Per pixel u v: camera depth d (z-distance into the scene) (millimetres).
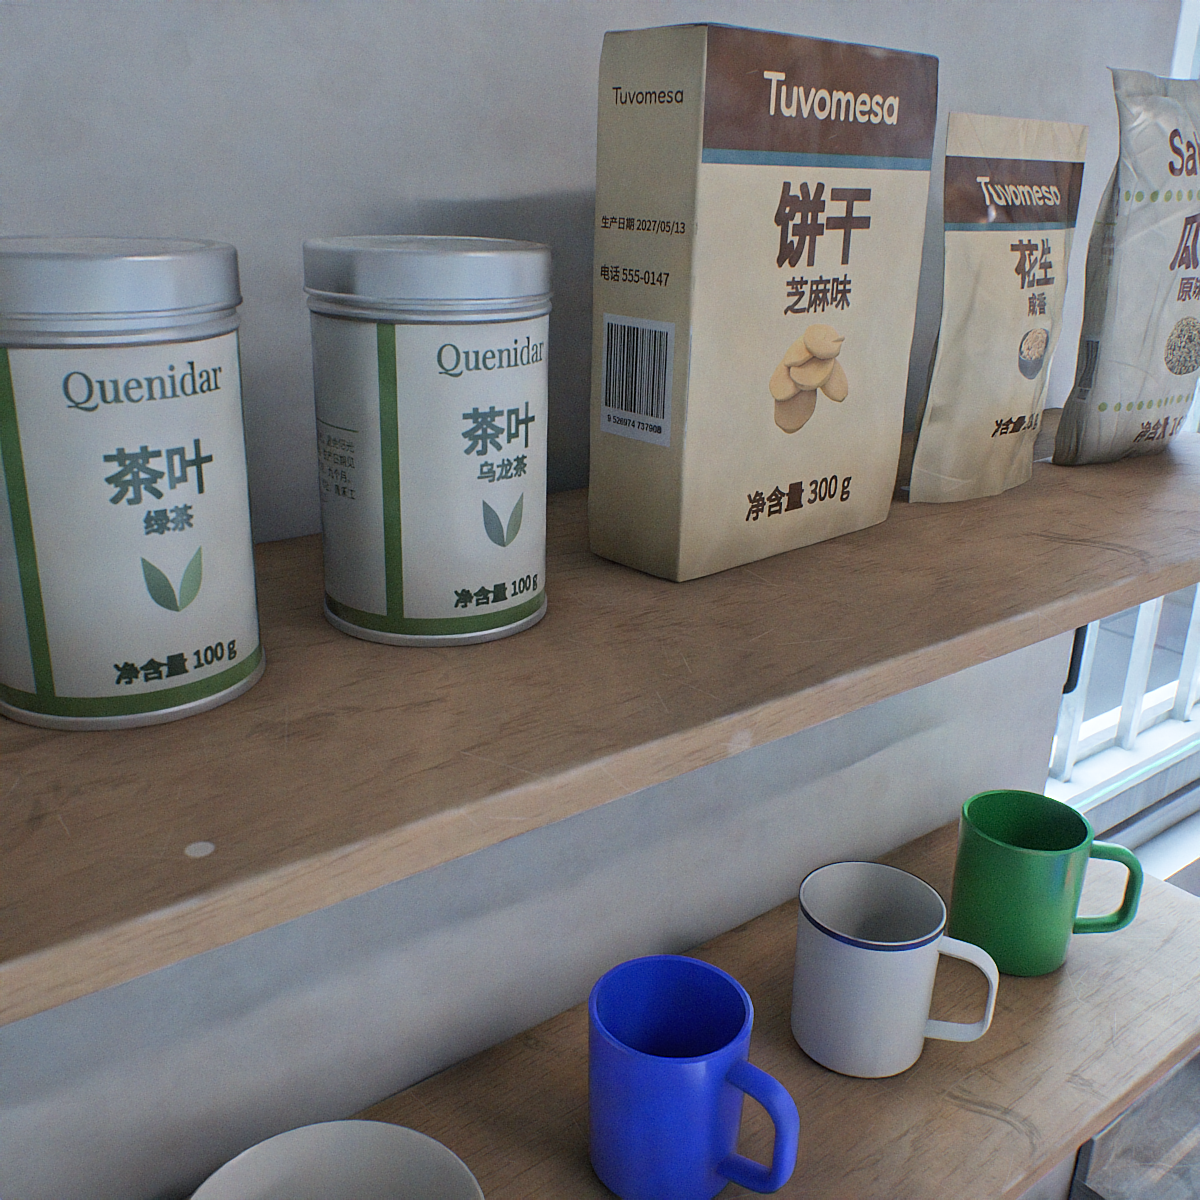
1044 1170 620
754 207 439
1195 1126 1398
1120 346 658
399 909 613
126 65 424
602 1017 600
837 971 646
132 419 313
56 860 275
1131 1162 1344
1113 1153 1342
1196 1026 716
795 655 403
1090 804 1237
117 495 317
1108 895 844
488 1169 599
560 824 668
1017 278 572
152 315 307
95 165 427
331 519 403
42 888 264
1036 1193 1277
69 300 297
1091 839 737
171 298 310
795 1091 656
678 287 433
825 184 463
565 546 512
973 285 561
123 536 321
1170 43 823
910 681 412
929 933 684
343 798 305
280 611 429
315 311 381
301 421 504
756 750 760
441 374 372
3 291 295
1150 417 681
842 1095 654
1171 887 856
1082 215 816
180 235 452
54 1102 522
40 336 299
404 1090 649
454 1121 628
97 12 414
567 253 563
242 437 350
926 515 575
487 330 373
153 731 337
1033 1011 724
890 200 495
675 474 455
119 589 325
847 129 463
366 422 379
